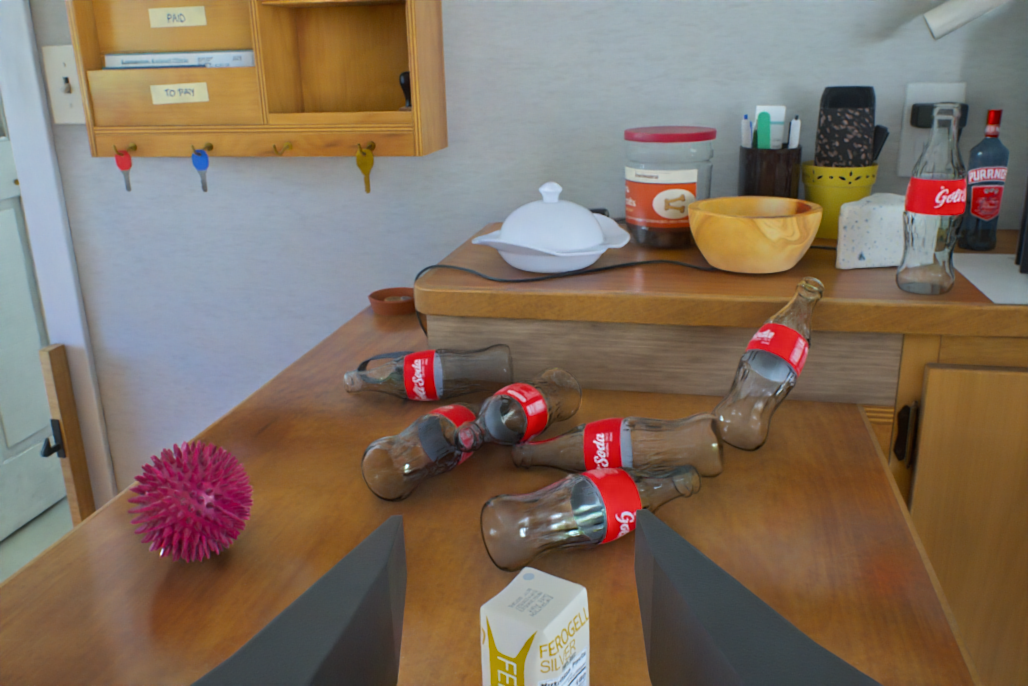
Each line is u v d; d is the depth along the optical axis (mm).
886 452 870
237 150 1178
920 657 505
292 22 1209
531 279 916
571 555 617
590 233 933
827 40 1089
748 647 86
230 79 1154
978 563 865
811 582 578
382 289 1255
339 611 96
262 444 809
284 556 625
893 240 921
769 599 562
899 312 807
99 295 1436
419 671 505
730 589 98
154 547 598
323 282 1341
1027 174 1077
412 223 1281
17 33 1307
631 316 863
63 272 1419
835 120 1050
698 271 939
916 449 851
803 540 627
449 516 674
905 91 1086
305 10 1213
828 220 1071
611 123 1176
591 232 934
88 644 536
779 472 729
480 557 617
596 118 1179
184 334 1424
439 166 1246
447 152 1237
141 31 1198
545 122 1195
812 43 1094
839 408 854
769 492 696
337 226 1308
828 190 1058
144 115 1196
